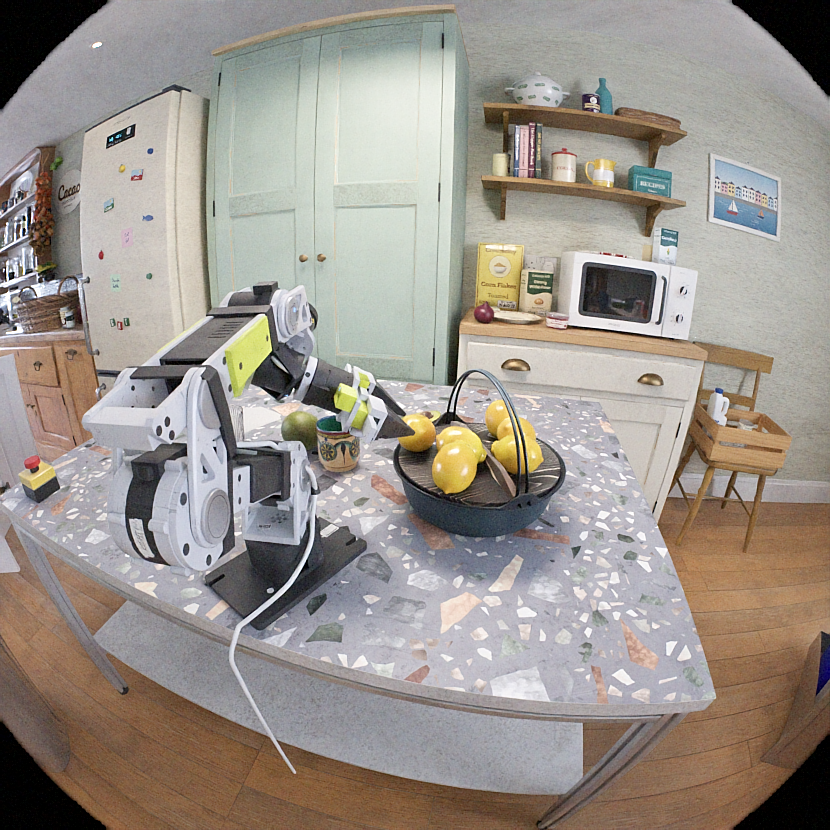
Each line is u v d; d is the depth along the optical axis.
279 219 1.345
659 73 1.233
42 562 0.662
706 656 1.043
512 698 0.365
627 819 0.586
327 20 0.983
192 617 0.445
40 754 0.397
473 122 1.523
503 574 0.544
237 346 0.307
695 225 1.487
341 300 1.421
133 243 1.300
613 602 0.483
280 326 0.407
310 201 1.293
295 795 0.701
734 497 1.904
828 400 1.583
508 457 0.581
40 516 0.556
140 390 0.266
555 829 0.609
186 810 0.571
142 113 1.083
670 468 1.447
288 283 1.432
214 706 0.726
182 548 0.237
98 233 1.310
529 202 1.620
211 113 1.203
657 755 0.754
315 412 1.069
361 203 1.268
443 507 0.560
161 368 0.259
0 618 0.892
